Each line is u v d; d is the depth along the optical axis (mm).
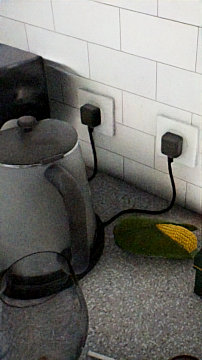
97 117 774
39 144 555
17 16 795
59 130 591
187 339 569
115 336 566
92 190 819
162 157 766
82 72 775
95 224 670
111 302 607
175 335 572
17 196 547
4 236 576
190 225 688
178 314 598
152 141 762
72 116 842
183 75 665
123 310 598
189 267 670
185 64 654
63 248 603
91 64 755
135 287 631
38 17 770
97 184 836
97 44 728
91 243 657
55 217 577
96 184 836
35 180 542
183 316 596
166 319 591
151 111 732
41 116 749
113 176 859
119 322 582
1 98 664
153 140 759
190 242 660
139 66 702
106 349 551
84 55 754
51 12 749
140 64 699
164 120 713
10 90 674
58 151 551
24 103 707
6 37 835
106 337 564
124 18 676
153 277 649
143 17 656
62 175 524
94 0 690
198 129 691
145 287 632
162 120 716
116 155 827
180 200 790
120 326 578
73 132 595
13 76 671
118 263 667
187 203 784
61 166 558
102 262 667
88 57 751
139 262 672
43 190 552
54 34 769
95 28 715
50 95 847
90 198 645
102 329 573
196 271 606
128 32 683
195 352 555
